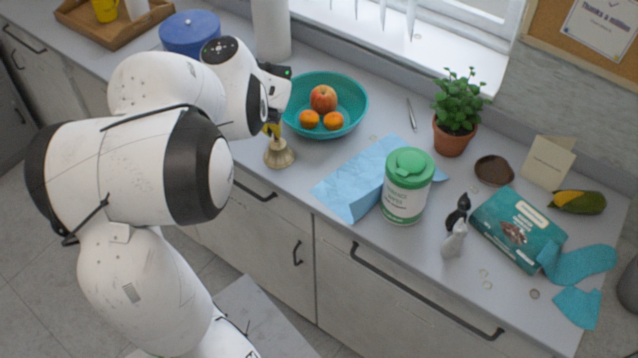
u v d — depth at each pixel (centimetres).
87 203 43.4
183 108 50.4
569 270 104.3
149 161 42.2
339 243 124.5
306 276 153.1
